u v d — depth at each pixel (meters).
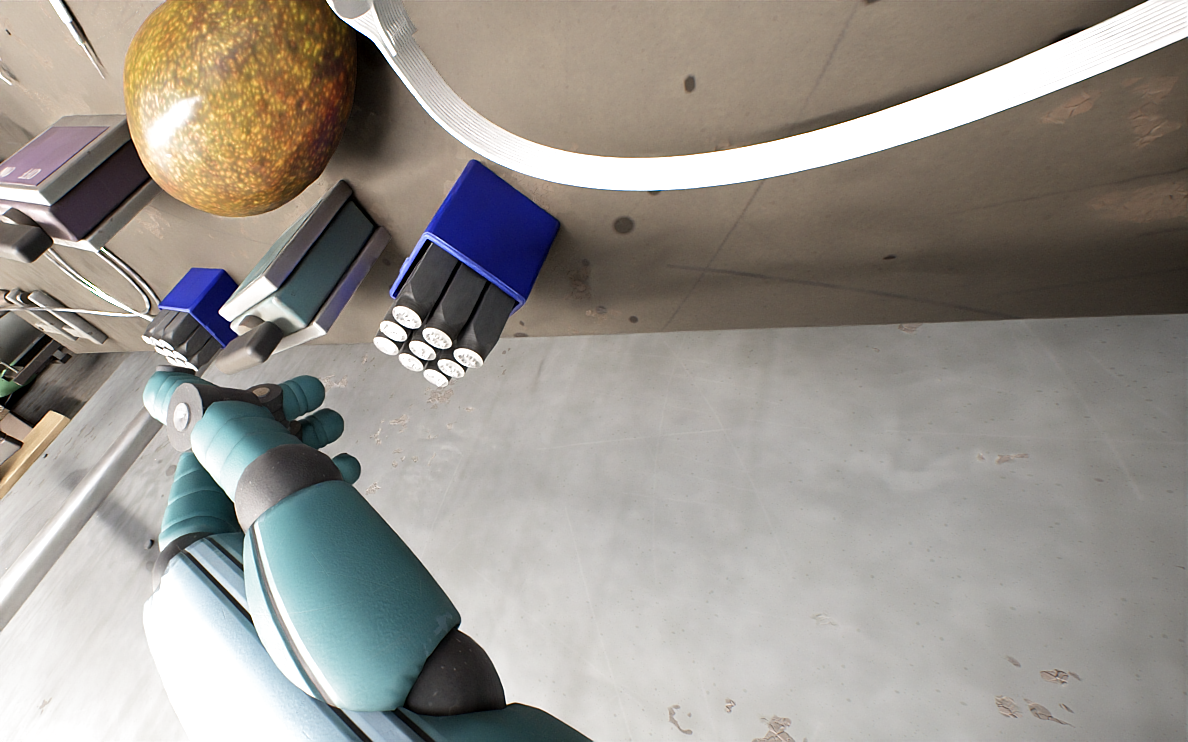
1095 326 0.201
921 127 0.084
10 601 0.355
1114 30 0.071
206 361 0.376
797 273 0.165
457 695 0.051
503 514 0.304
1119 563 0.160
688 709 0.198
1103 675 0.149
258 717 0.051
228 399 0.089
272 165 0.157
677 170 0.112
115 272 0.489
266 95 0.142
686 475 0.256
